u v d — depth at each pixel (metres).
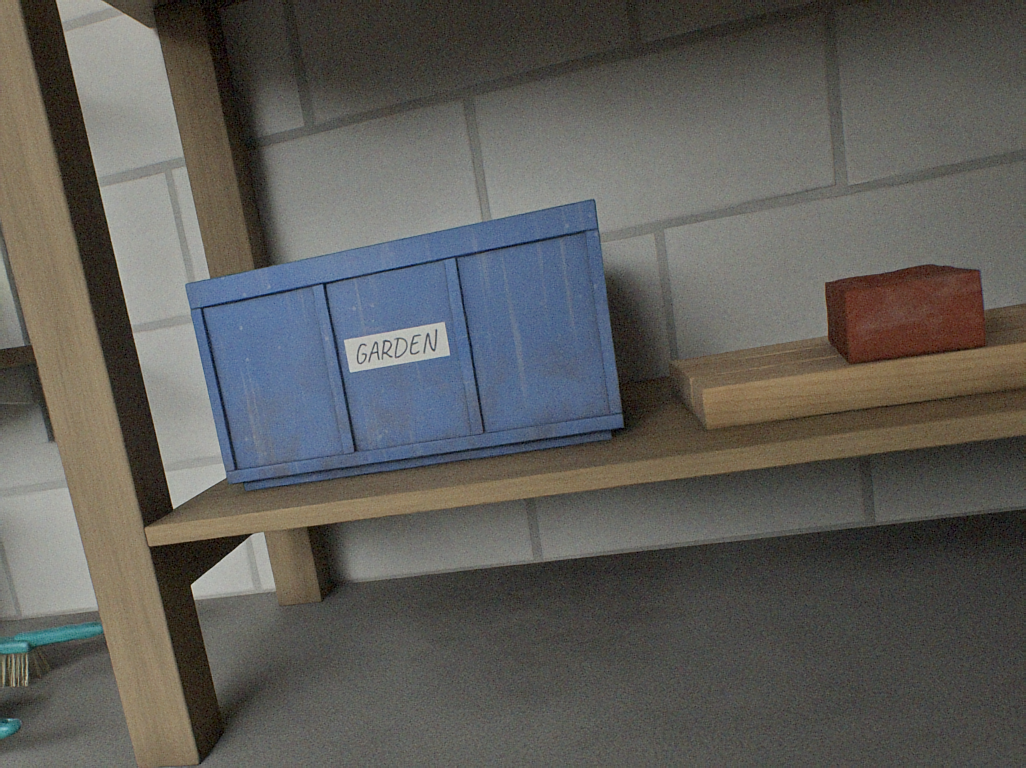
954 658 0.825
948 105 1.095
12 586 1.554
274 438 0.911
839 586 1.039
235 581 1.455
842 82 1.115
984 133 1.094
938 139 1.105
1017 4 1.058
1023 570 0.988
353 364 0.876
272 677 1.086
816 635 0.925
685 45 1.144
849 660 0.859
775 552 1.191
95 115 1.335
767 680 0.850
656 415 0.931
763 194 1.161
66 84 0.820
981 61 1.078
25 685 1.215
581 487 0.748
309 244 1.305
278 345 0.889
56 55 0.810
